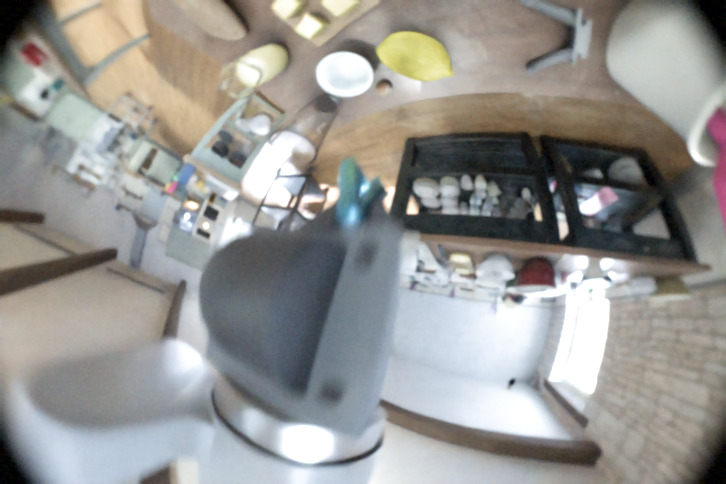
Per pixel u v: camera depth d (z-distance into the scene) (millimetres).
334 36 105
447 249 894
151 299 1214
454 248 847
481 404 1549
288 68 166
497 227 714
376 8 58
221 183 877
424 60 99
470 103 712
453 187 982
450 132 1054
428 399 1976
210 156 758
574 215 391
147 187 1476
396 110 1027
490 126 804
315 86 215
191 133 1275
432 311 4266
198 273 3010
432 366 3611
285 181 2234
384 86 187
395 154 1549
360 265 52
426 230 955
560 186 489
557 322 1747
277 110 1148
